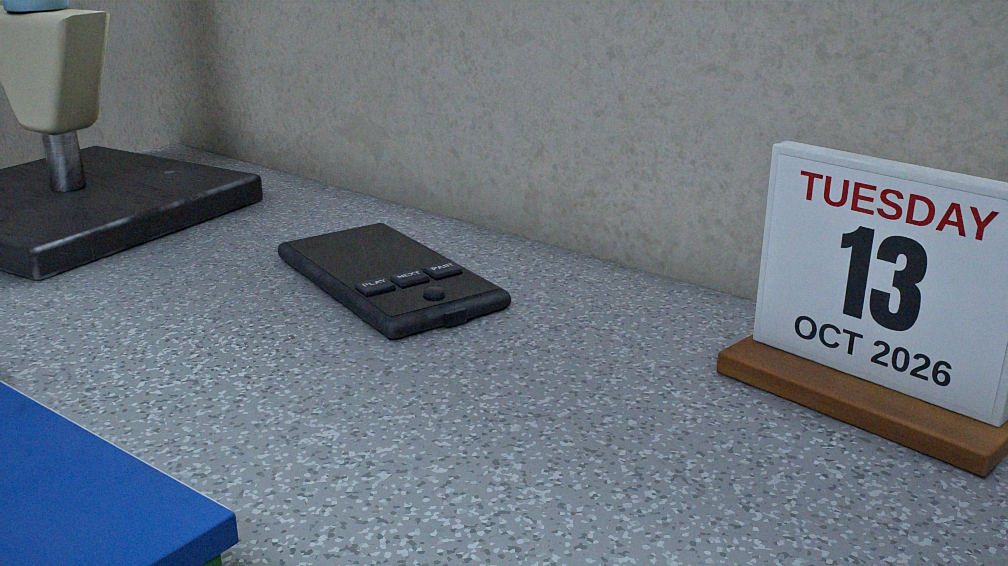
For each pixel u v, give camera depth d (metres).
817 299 0.436
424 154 0.696
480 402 0.436
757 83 0.509
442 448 0.400
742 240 0.543
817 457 0.391
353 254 0.587
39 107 0.649
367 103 0.721
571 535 0.344
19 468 0.321
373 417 0.424
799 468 0.384
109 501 0.303
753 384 0.447
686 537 0.343
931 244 0.389
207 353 0.485
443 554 0.334
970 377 0.392
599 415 0.425
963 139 0.448
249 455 0.395
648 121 0.561
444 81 0.661
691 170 0.551
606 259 0.612
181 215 0.665
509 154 0.641
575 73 0.585
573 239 0.626
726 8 0.508
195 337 0.503
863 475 0.379
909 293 0.402
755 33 0.501
